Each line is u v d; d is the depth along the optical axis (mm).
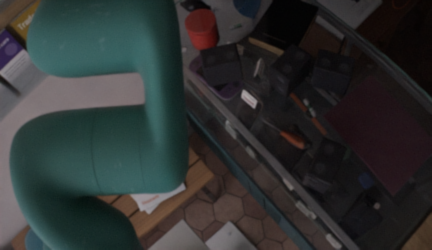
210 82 931
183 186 1356
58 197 280
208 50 883
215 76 907
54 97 1050
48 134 274
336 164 723
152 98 272
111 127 280
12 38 752
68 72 282
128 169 277
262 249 1655
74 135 274
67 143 272
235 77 929
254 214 1729
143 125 280
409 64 1910
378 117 843
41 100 1015
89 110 296
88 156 272
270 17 976
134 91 1331
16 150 270
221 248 1675
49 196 273
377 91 870
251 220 1719
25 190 262
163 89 269
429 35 1962
